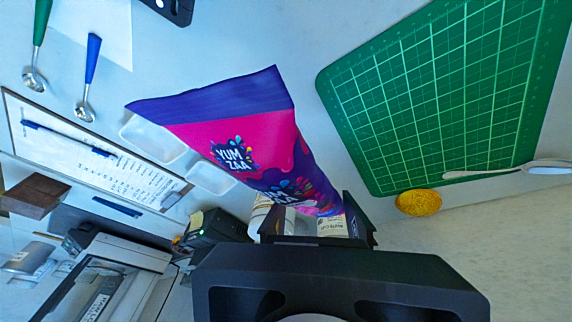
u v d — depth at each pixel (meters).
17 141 0.393
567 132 0.252
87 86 0.274
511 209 0.350
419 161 0.309
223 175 0.404
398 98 0.241
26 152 0.416
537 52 0.196
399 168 0.325
